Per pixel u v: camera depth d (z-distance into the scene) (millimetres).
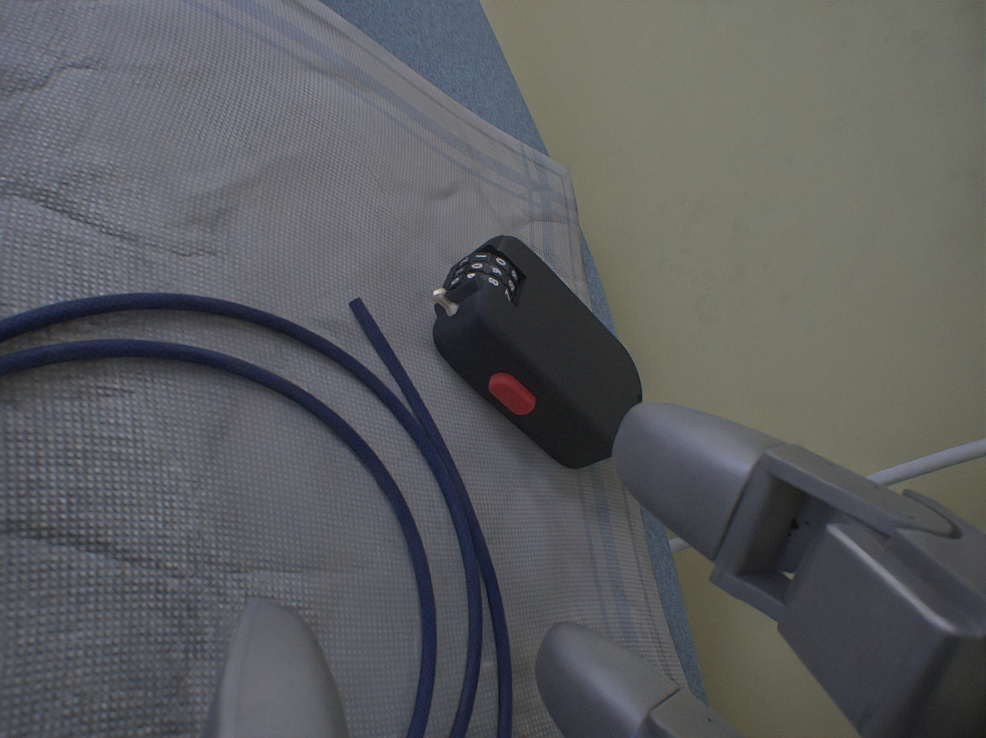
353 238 207
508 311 205
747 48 339
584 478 245
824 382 283
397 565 172
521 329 206
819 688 264
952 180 261
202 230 169
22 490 121
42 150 148
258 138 195
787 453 111
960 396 247
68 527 124
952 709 79
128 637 124
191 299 155
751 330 311
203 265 166
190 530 139
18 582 115
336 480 169
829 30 309
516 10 487
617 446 134
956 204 259
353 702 150
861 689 84
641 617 237
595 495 245
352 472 173
